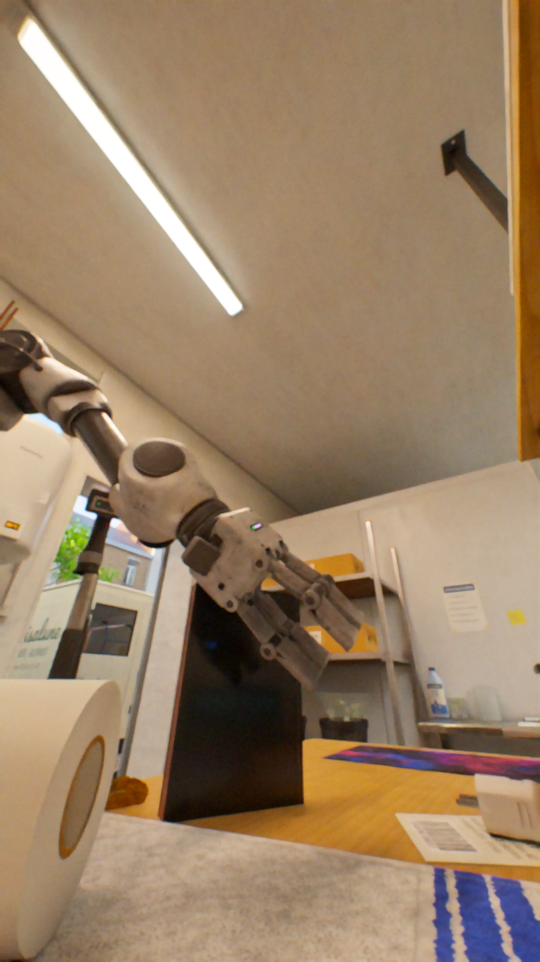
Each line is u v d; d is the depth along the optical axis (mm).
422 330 2151
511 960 139
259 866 210
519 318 467
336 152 1439
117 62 1235
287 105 1324
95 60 1232
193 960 138
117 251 1773
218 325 2132
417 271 1847
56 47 1194
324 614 281
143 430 2488
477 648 1957
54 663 608
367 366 2395
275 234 1701
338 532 2806
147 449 352
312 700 2307
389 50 1207
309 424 2929
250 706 357
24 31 1141
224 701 349
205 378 2500
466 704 1869
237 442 3152
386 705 2066
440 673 1996
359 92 1293
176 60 1230
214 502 345
